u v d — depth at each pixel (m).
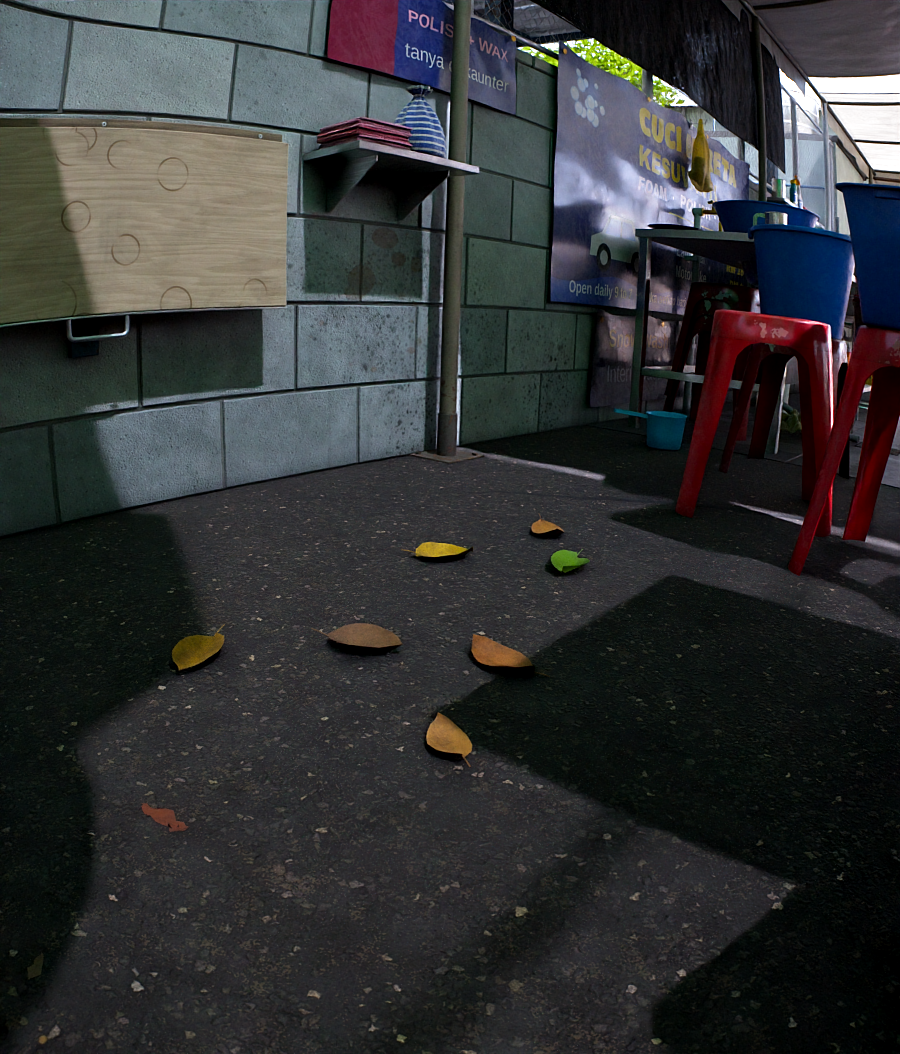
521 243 2.198
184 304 1.311
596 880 0.521
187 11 1.183
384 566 1.184
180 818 0.567
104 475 1.379
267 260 1.429
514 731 0.731
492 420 2.280
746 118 3.294
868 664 0.867
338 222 1.661
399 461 1.961
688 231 2.343
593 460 2.073
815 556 1.303
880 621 1.003
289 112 1.466
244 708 0.749
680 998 0.398
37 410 1.234
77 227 1.104
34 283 1.071
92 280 1.156
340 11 1.444
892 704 0.762
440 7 1.657
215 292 1.356
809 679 0.834
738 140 3.479
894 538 1.441
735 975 0.412
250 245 1.389
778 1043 0.346
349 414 1.842
